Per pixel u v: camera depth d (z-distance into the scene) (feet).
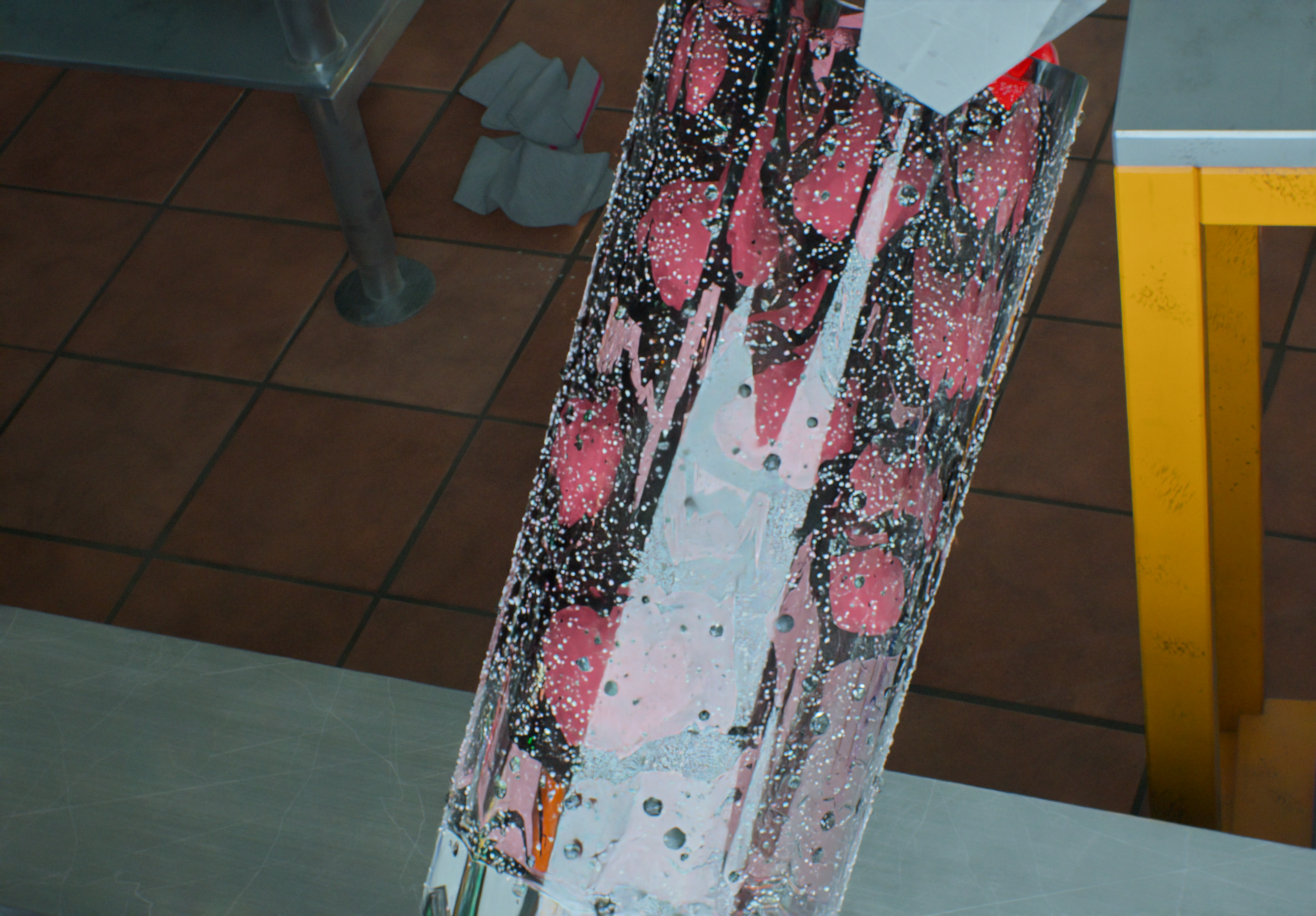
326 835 2.853
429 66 9.026
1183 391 3.576
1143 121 3.322
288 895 2.805
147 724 2.999
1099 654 6.868
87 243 8.634
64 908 2.836
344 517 7.604
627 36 8.981
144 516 7.727
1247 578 5.460
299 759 2.931
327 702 2.983
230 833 2.874
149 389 8.103
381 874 2.807
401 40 9.152
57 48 7.867
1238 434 5.202
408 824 2.847
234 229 8.574
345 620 7.328
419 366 7.996
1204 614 3.852
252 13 7.846
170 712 3.006
